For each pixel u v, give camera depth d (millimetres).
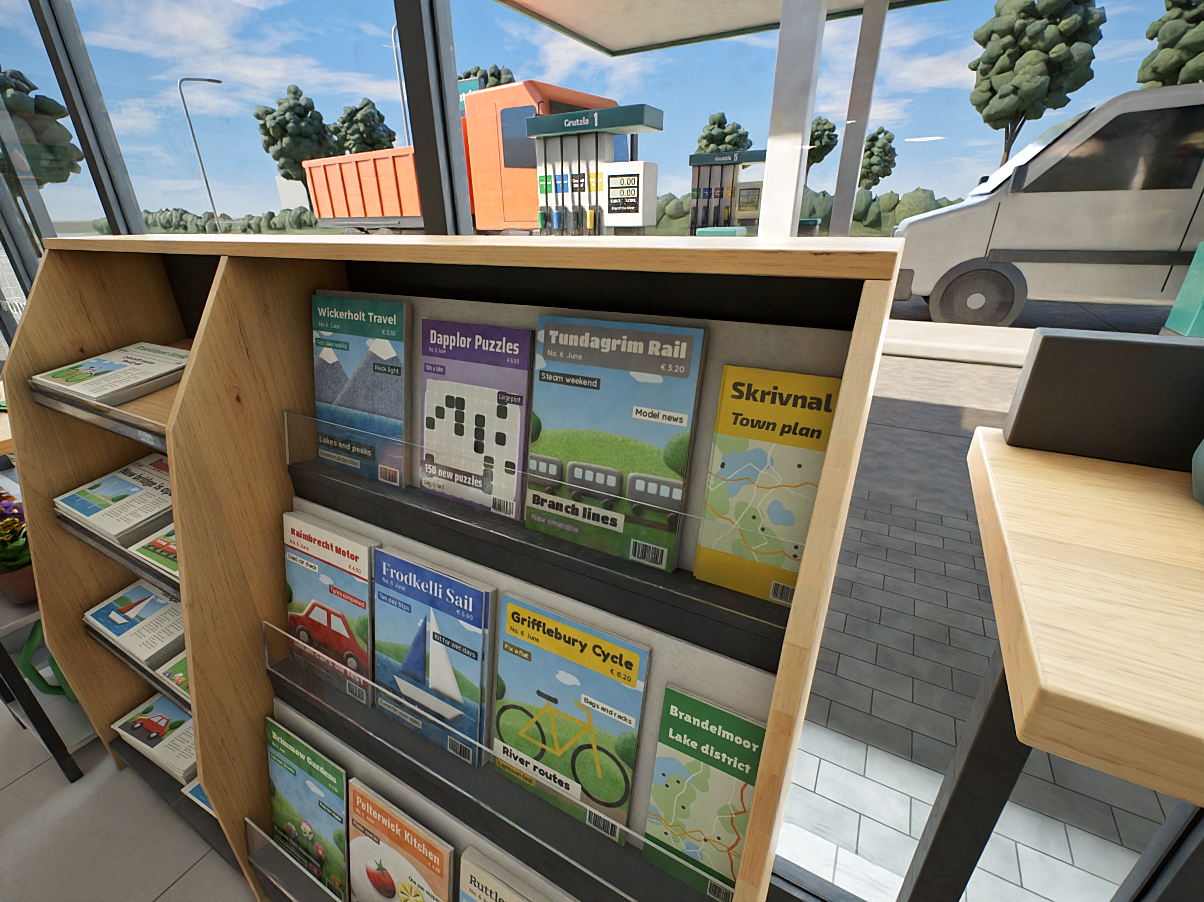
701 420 592
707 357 576
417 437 817
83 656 1223
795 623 358
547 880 684
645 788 645
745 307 609
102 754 1378
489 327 703
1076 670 257
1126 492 415
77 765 1310
